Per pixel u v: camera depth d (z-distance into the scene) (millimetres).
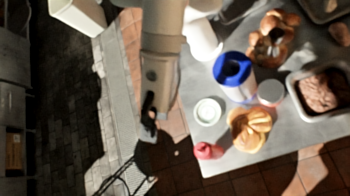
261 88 707
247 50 781
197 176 1608
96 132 2094
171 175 1690
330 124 658
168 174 1701
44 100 2521
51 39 2751
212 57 857
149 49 373
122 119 2001
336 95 650
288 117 709
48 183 2192
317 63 653
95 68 2305
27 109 2615
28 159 2396
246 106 771
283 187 1373
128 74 2103
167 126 1801
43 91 2568
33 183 2275
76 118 2245
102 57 2302
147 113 370
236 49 836
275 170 1414
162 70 372
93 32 2342
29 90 2684
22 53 2605
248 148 695
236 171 1508
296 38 757
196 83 870
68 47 2572
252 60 768
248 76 589
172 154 1727
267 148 712
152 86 383
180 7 352
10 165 2094
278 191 1379
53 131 2340
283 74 746
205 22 716
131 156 1884
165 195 1671
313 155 1349
